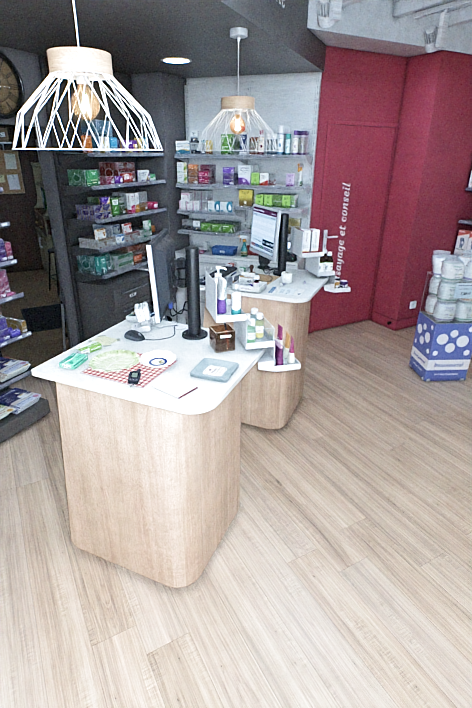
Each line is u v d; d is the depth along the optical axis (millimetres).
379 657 1748
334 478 2702
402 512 2451
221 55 3162
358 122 4146
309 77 3833
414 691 1639
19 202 6839
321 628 1853
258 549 2218
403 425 3230
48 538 2273
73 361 1796
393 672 1698
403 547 2235
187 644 1790
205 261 4416
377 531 2328
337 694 1628
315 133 3942
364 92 4063
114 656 1746
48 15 2243
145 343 2022
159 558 1935
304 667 1713
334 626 1861
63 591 2001
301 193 4185
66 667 1707
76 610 1919
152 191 4330
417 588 2025
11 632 1830
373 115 4204
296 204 4077
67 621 1874
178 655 1750
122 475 1819
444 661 1736
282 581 2054
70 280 3833
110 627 1851
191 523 1859
